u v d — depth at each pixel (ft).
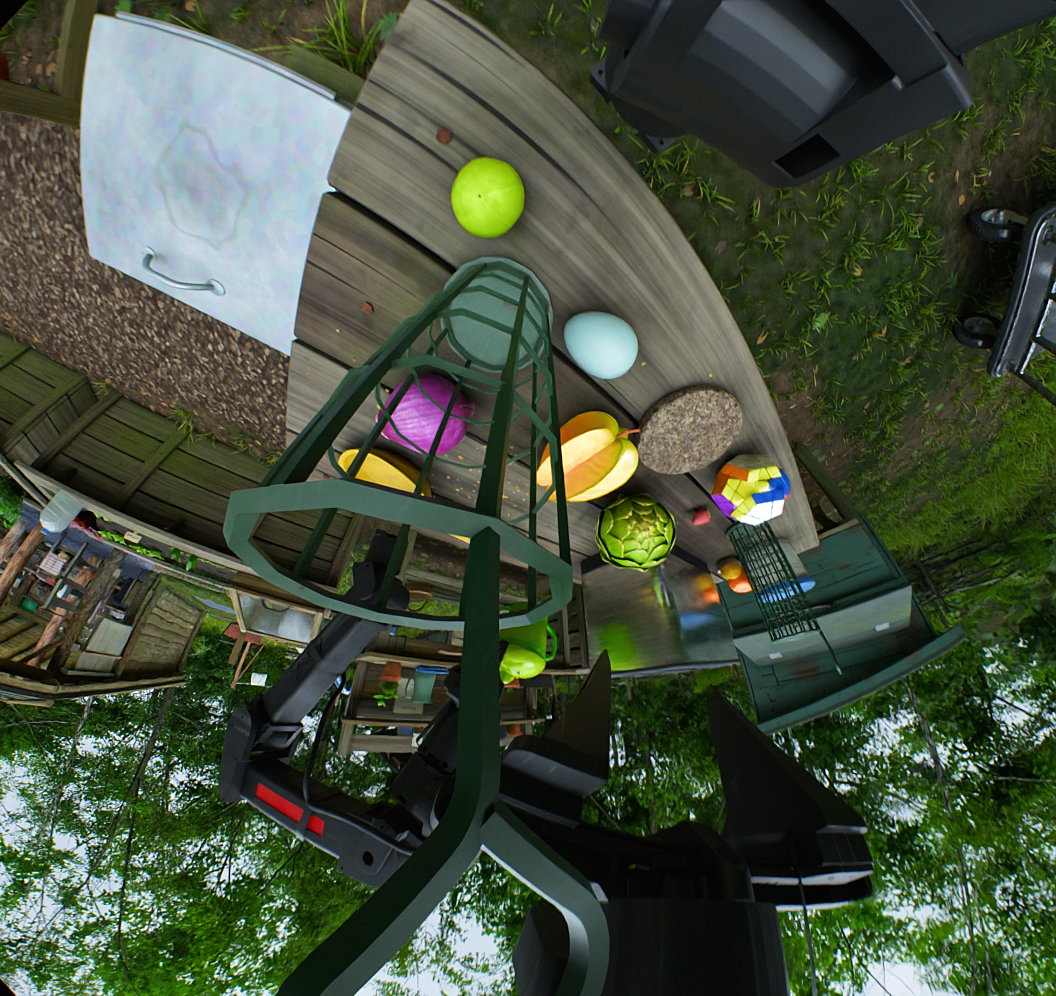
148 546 3.276
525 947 0.192
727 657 1.273
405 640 4.471
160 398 2.807
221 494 3.411
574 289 0.546
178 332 2.176
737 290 2.271
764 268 2.065
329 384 0.705
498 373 0.713
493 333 0.605
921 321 2.059
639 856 0.189
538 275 0.523
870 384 2.899
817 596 2.406
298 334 0.581
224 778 0.639
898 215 1.337
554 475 0.273
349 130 0.283
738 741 0.330
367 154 0.321
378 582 1.174
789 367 2.879
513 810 0.212
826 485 3.422
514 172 0.332
